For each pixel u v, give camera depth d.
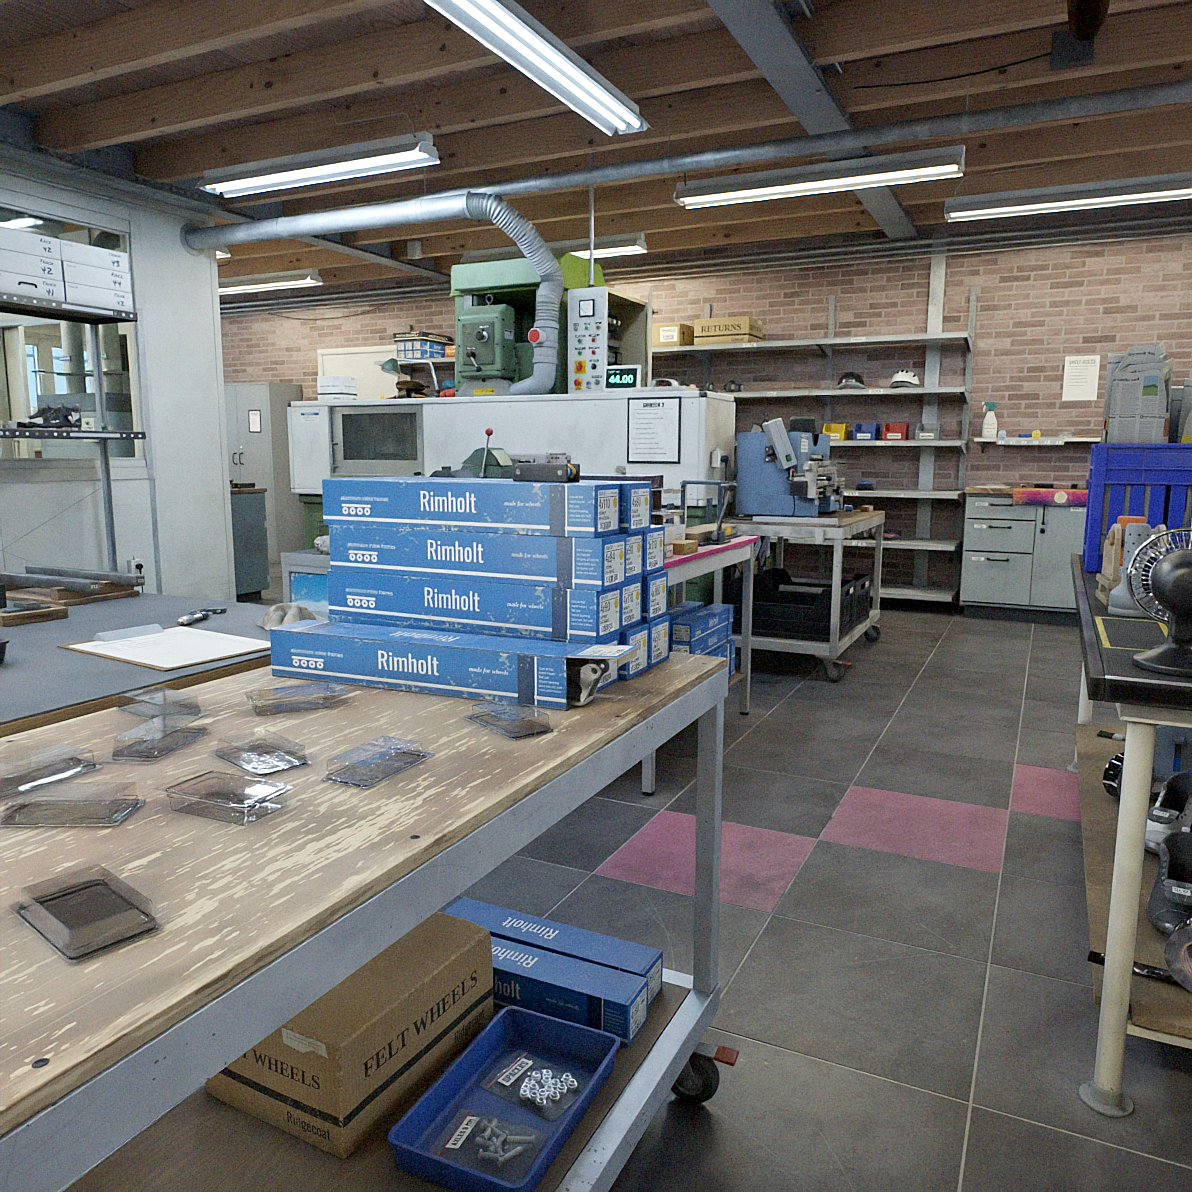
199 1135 1.277
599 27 3.497
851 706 4.143
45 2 3.688
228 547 6.529
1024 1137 1.538
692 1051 1.529
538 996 1.530
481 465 3.915
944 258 6.565
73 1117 0.520
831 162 4.921
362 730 1.144
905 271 6.712
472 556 1.385
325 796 0.925
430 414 5.338
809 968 2.039
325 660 1.374
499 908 1.763
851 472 7.075
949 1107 1.608
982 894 2.384
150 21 3.702
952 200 5.735
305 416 5.756
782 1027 1.829
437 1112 1.306
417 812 0.885
